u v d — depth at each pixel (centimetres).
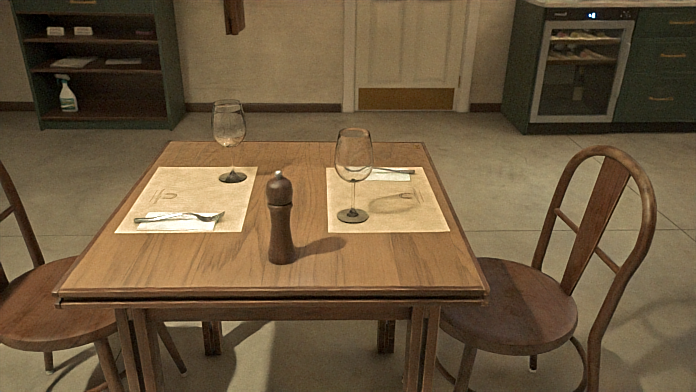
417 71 447.4
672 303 227.4
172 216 125.3
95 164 349.8
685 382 188.1
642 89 396.9
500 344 134.9
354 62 440.5
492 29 434.5
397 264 111.4
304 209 132.7
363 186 145.0
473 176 340.7
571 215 295.6
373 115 449.9
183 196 138.2
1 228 275.5
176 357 181.6
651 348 202.8
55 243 263.1
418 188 144.3
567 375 189.6
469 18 428.6
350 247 117.1
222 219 127.6
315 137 400.7
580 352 159.4
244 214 130.0
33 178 329.4
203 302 103.9
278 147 170.0
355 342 202.6
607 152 141.8
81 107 422.7
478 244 267.0
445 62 445.6
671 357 198.8
